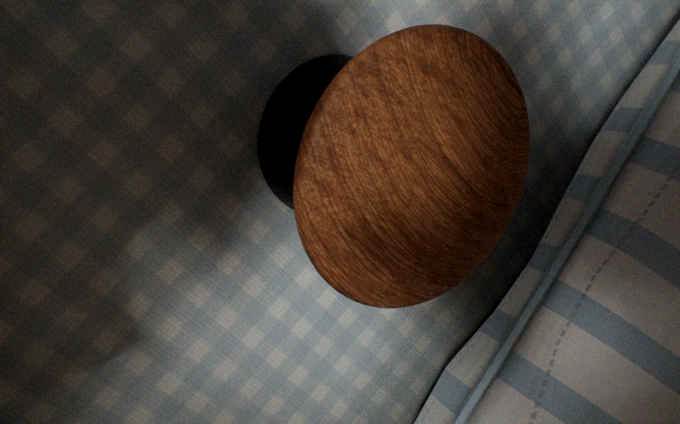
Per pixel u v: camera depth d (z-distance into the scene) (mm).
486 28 302
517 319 283
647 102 291
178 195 249
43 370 241
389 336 326
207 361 276
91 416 256
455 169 222
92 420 256
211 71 243
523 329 282
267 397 297
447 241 232
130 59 227
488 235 247
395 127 208
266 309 284
